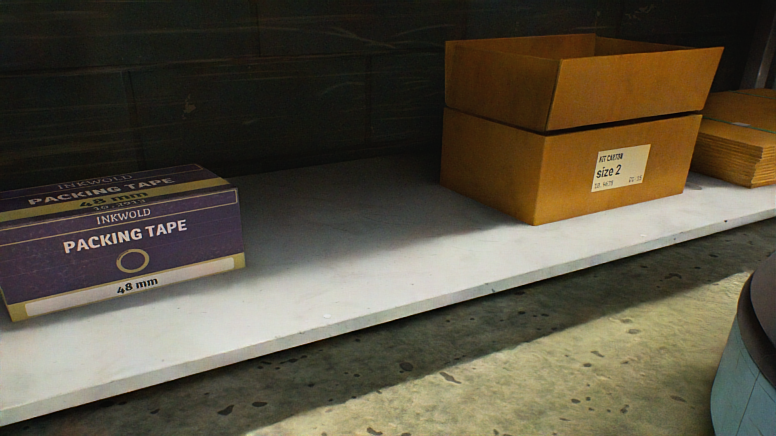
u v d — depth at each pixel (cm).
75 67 95.8
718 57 94.0
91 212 65.6
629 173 96.3
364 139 125.0
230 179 110.3
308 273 76.8
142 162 106.4
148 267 71.3
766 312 59.0
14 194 70.3
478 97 94.9
